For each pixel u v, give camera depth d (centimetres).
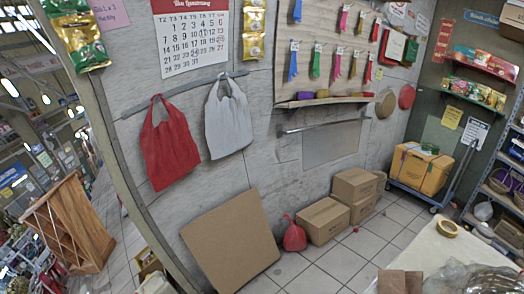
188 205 78.4
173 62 23.2
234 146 75.8
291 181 126.8
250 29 30.9
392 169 195.0
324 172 146.5
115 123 22.8
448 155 189.0
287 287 135.9
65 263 87.0
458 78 116.0
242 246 115.6
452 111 150.3
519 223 174.8
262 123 81.3
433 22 73.8
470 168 183.8
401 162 183.3
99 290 106.7
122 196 45.5
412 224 189.9
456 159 186.6
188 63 28.6
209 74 40.5
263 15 26.9
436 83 135.4
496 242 189.6
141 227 62.0
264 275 139.0
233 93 55.0
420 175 181.4
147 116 32.1
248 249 120.4
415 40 90.2
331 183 162.2
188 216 81.9
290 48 53.1
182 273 96.9
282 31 41.1
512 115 97.0
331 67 78.4
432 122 171.9
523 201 144.4
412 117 179.7
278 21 34.3
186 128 50.6
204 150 67.6
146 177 51.3
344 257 156.0
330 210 154.7
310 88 82.7
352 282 144.3
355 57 78.6
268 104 75.1
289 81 70.6
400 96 142.1
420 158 166.8
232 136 71.6
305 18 39.1
